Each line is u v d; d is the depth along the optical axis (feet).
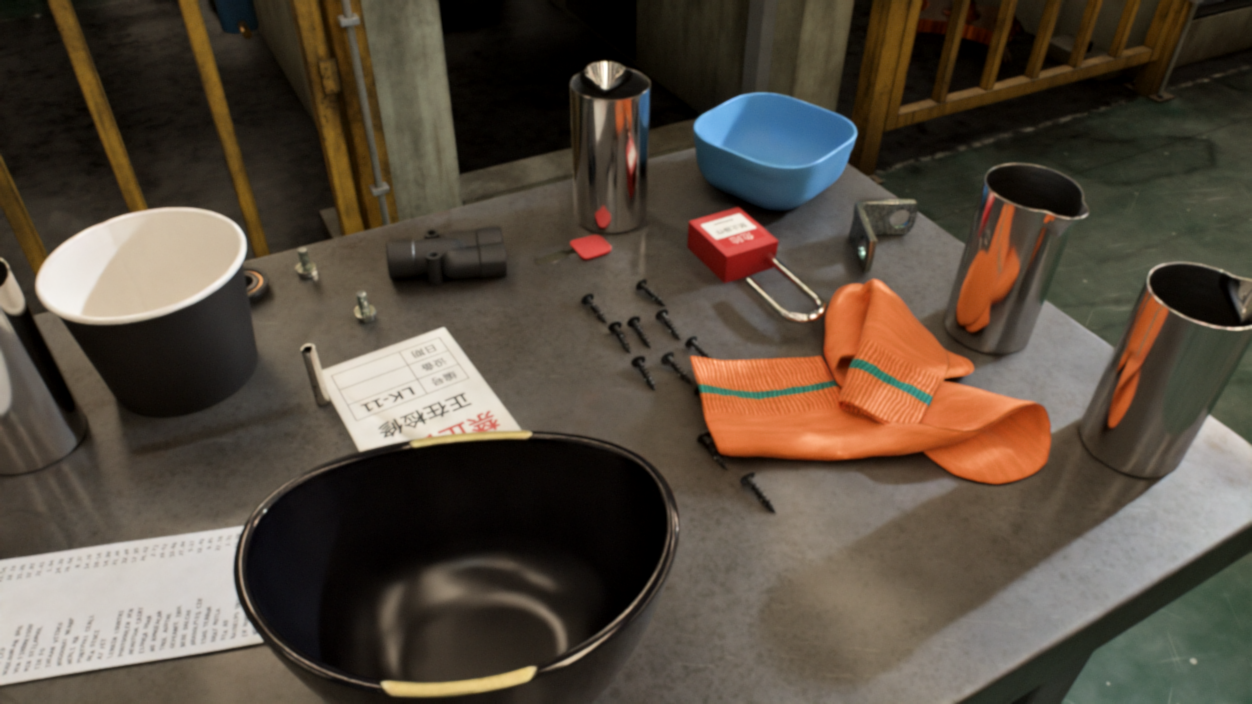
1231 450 1.510
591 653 0.930
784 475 1.454
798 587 1.291
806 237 1.987
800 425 1.513
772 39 7.292
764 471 1.459
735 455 1.463
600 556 1.205
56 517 1.362
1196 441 1.525
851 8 7.073
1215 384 1.329
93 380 1.598
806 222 2.034
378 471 1.150
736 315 1.770
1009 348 1.681
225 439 1.493
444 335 1.704
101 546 1.317
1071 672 1.863
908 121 7.689
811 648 1.216
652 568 1.073
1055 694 1.909
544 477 1.197
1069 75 8.397
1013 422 1.522
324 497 1.113
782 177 1.936
